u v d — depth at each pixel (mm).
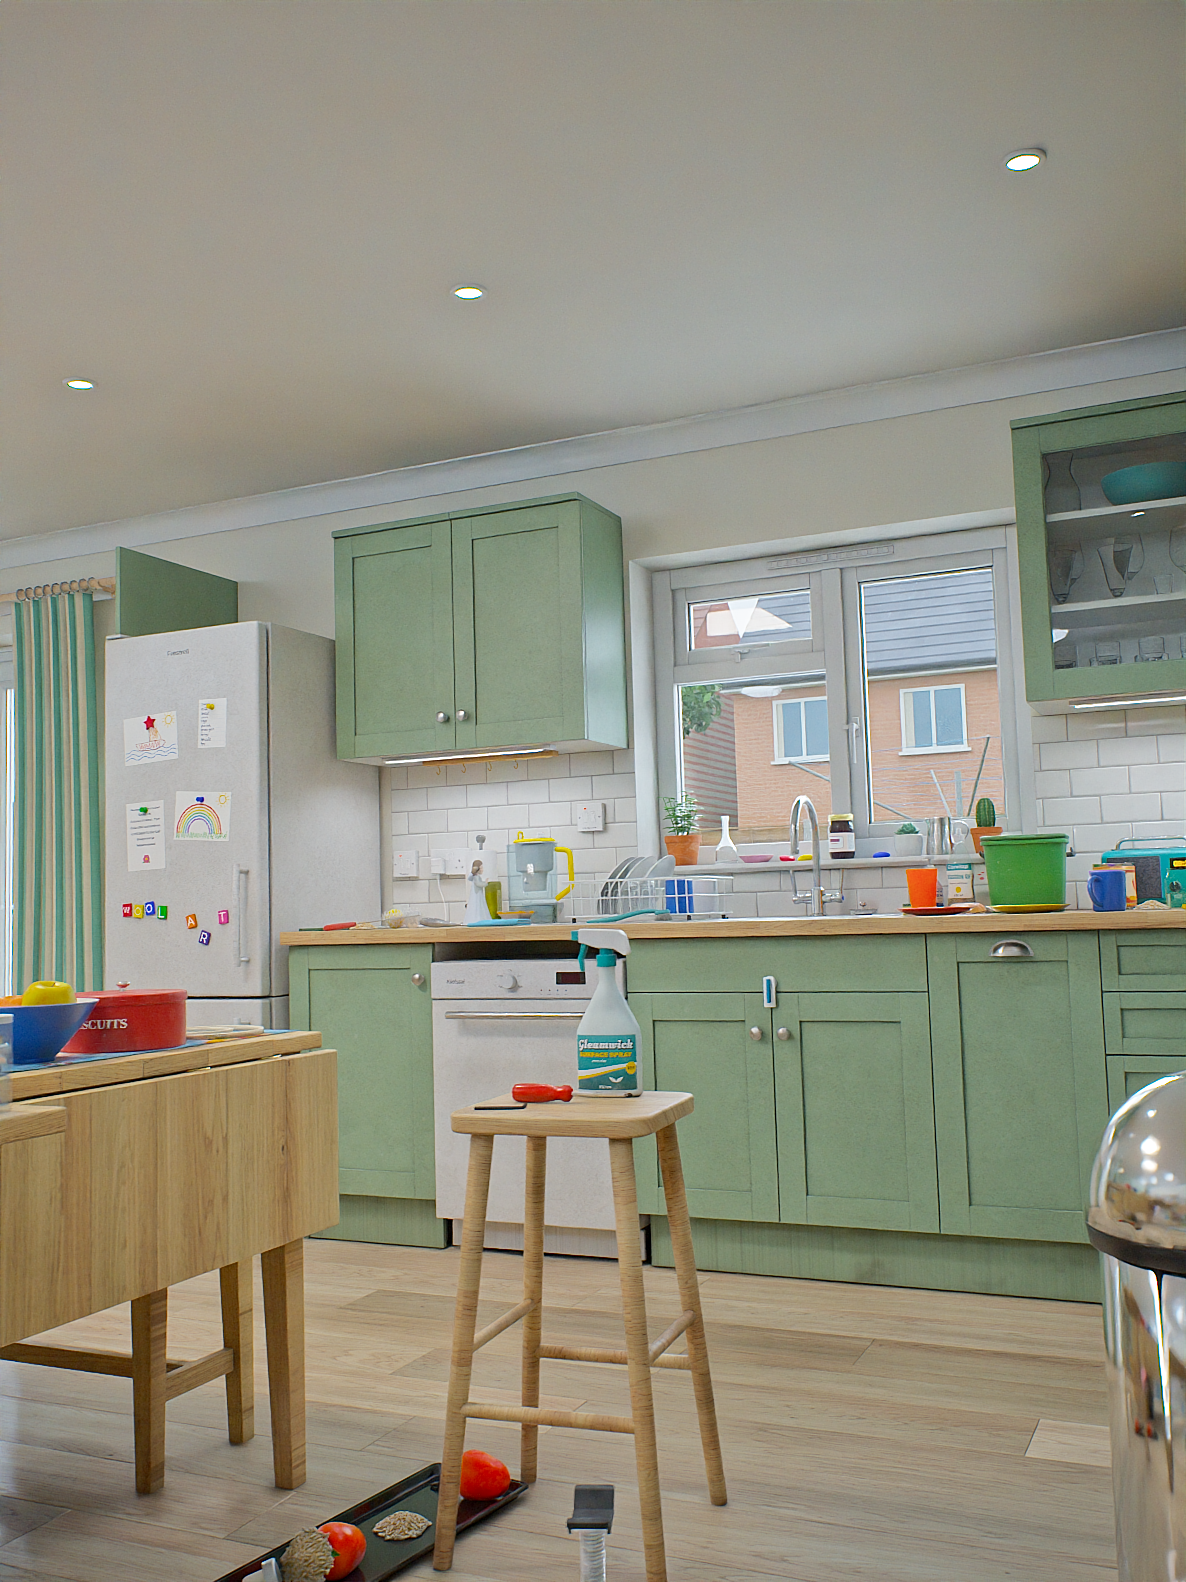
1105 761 3901
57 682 5371
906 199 3083
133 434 4426
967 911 3583
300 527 5100
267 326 3648
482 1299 3542
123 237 3152
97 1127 1990
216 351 3799
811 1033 3615
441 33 2455
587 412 4347
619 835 4494
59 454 4594
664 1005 3778
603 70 2577
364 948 4182
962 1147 3433
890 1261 3551
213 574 5078
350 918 4650
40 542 5572
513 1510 2288
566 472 4657
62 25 2403
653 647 4693
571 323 3684
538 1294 2385
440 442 4584
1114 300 3639
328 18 2405
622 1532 2195
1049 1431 2559
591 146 2832
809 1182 3592
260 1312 3482
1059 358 3982
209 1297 3637
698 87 2639
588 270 3381
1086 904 3898
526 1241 2384
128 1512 2324
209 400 4155
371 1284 3717
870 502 4232
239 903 4201
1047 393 4038
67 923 5292
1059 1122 3352
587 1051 2308
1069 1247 3378
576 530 4273
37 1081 1940
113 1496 2390
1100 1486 2315
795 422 4332
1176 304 3675
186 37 2445
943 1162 3450
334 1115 2495
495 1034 3967
